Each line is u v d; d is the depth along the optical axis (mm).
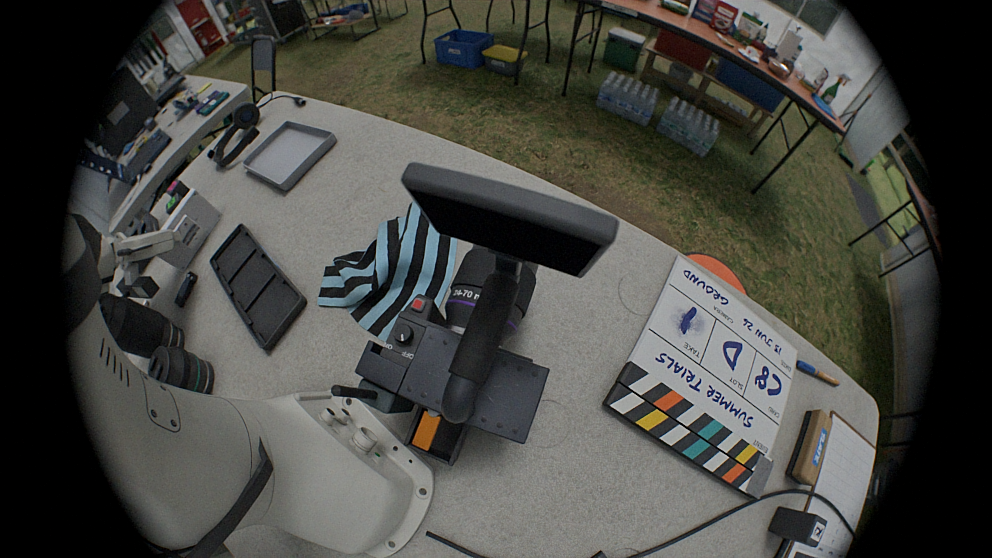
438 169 111
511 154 1481
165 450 71
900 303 1009
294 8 2415
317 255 381
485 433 292
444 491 264
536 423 297
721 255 1246
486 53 1750
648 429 277
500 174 441
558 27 2426
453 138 1518
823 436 231
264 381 303
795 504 221
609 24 2613
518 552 235
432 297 355
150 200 1179
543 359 326
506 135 1550
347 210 414
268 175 452
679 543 227
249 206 426
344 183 438
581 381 316
